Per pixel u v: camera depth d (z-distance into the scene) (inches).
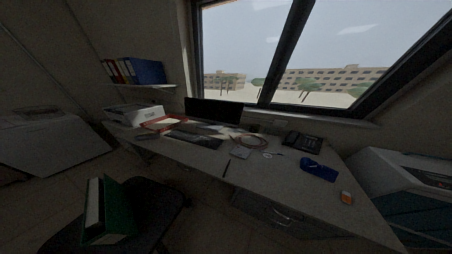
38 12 40.27
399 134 25.74
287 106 35.88
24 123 34.85
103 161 50.25
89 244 11.83
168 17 31.48
